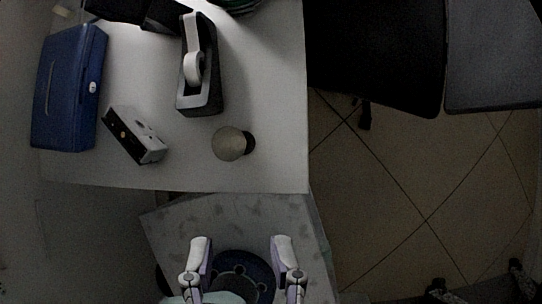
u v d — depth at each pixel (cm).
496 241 99.7
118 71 45.7
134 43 44.9
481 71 42.2
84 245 66.4
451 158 103.6
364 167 110.3
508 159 97.3
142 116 45.2
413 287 108.6
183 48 39.8
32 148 49.0
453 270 104.7
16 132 43.2
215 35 40.7
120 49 45.5
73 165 48.6
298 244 55.8
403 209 108.4
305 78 40.8
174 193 123.5
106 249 77.0
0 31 32.1
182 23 37.2
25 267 41.1
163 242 60.6
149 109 44.9
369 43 63.1
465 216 103.1
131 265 90.2
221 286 47.2
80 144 41.9
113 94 46.0
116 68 45.7
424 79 62.1
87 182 48.1
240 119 42.6
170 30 41.1
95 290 66.9
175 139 44.4
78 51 38.3
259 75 41.8
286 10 40.5
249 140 40.5
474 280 102.4
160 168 45.1
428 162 105.6
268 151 42.2
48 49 39.6
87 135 44.0
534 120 92.1
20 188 44.2
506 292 97.6
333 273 80.7
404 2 60.9
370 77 64.0
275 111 41.7
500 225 99.2
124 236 88.5
